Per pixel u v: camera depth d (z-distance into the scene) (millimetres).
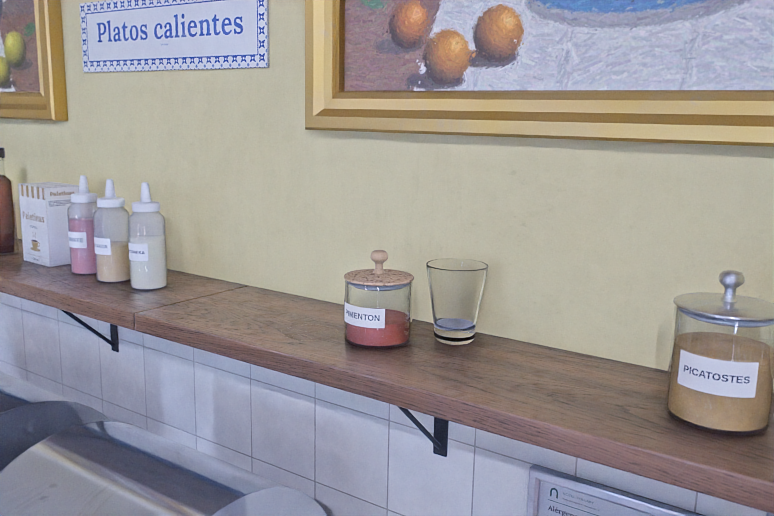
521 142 953
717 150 821
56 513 966
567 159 921
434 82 1004
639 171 873
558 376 856
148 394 1488
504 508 1043
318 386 1215
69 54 1483
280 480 1301
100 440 1103
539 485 997
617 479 939
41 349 1701
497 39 943
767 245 806
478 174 995
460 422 782
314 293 1197
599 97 864
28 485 1022
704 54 807
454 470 1083
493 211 991
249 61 1196
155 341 1450
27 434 1239
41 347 1699
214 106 1267
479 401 775
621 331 914
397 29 1025
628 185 883
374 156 1090
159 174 1377
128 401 1532
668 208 860
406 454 1130
